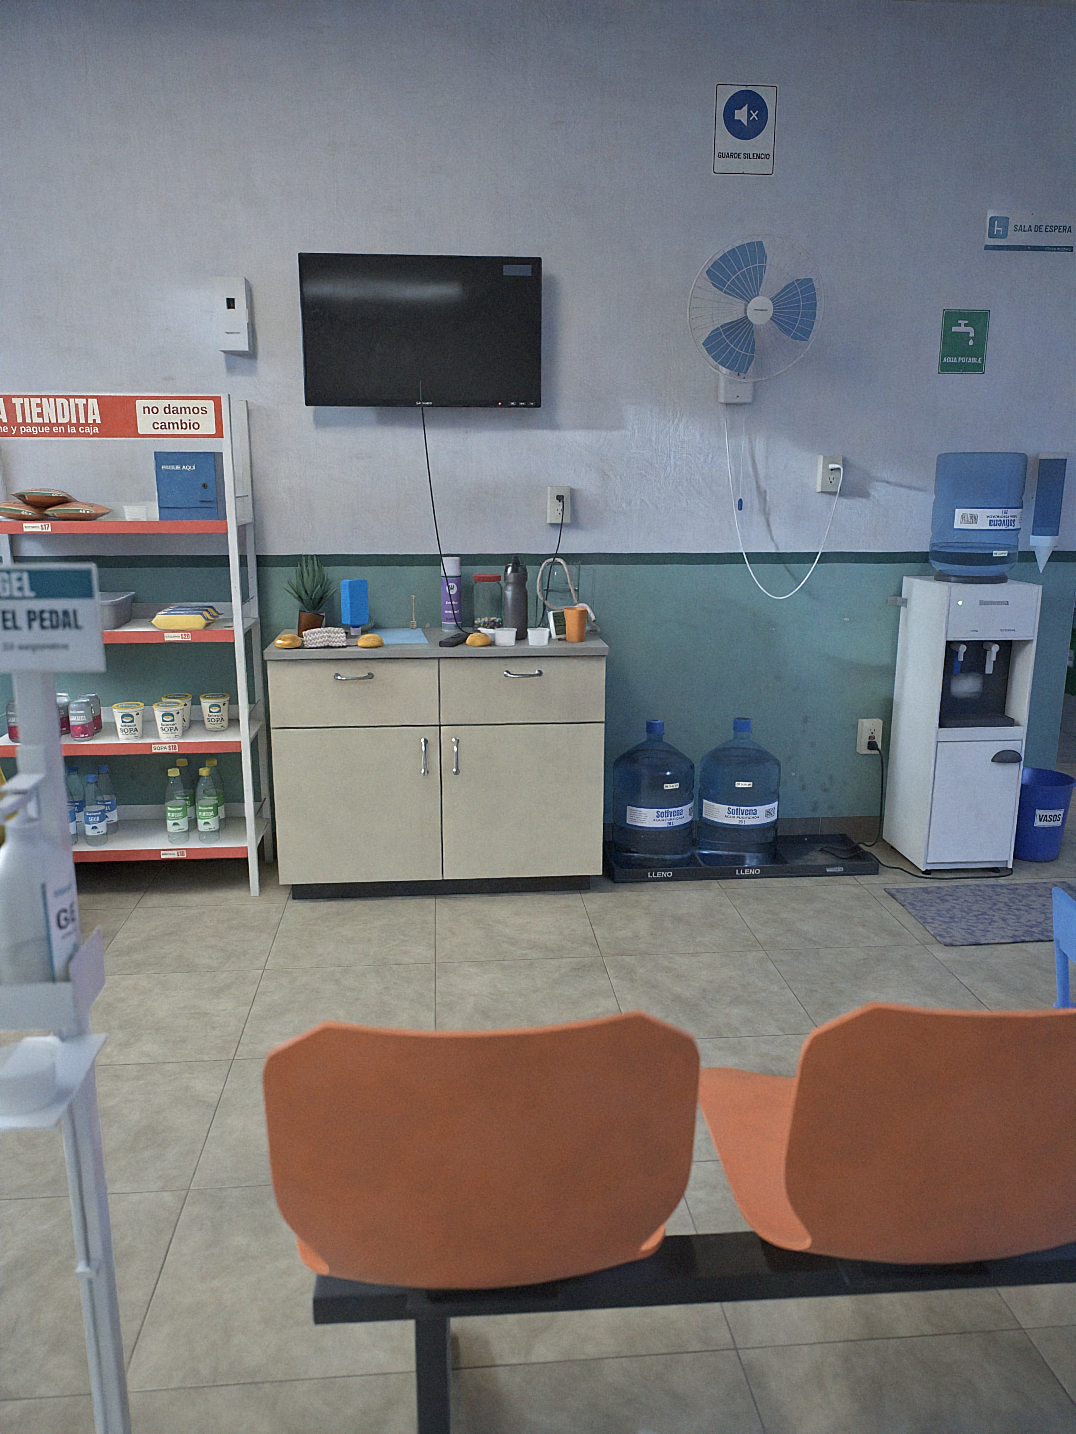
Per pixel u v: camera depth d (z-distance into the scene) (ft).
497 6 10.500
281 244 10.812
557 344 11.265
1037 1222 3.873
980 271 11.478
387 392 10.939
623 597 11.939
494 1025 8.618
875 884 11.564
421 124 10.678
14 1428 4.995
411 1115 3.439
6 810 3.397
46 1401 5.139
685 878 11.636
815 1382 5.255
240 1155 6.983
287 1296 5.794
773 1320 5.637
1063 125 11.215
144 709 11.723
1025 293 11.572
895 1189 3.749
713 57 10.772
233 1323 5.610
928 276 11.441
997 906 10.941
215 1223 6.354
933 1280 4.320
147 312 10.847
